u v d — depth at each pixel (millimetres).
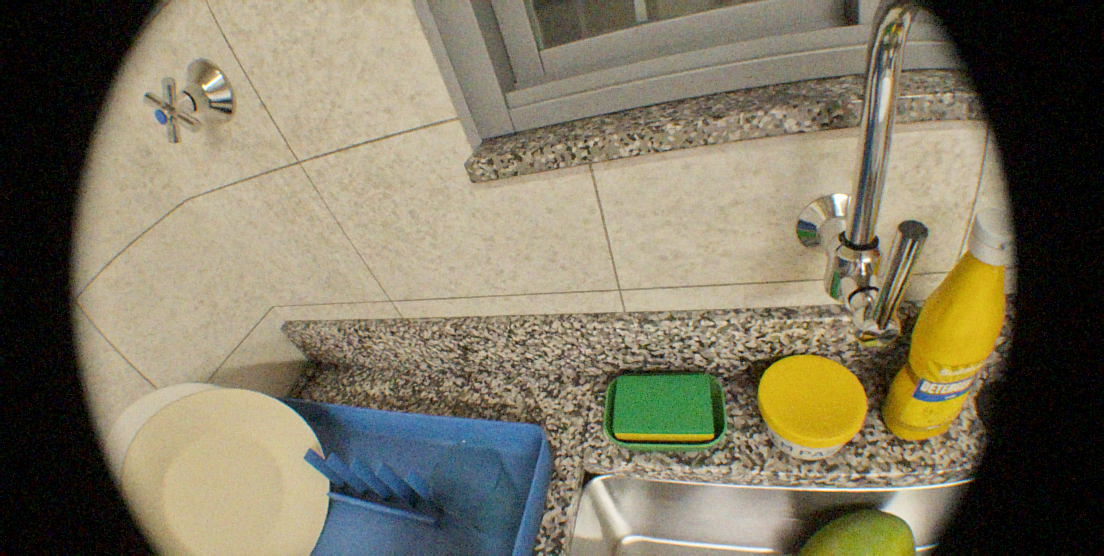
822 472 338
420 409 536
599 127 311
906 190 280
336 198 433
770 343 390
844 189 294
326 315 598
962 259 239
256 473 407
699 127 273
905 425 318
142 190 449
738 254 357
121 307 422
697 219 345
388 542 402
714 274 378
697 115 277
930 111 222
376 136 369
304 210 459
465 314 511
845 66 258
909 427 316
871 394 373
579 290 434
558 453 433
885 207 293
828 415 329
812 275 351
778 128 259
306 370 660
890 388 333
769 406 352
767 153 294
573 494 399
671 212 347
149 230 458
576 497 407
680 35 308
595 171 339
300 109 368
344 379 627
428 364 575
